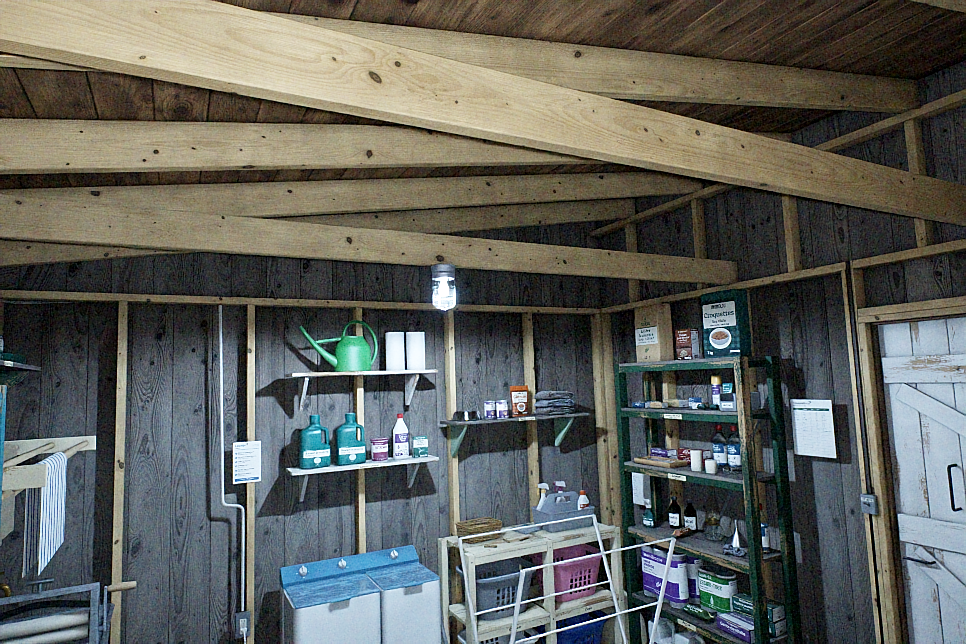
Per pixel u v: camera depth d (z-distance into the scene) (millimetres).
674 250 3884
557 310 4241
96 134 1644
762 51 2003
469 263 2611
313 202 2524
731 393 3173
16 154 1554
